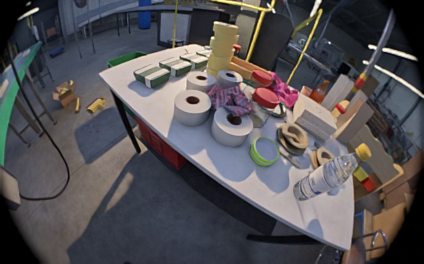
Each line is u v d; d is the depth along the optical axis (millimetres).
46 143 797
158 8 2372
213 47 503
